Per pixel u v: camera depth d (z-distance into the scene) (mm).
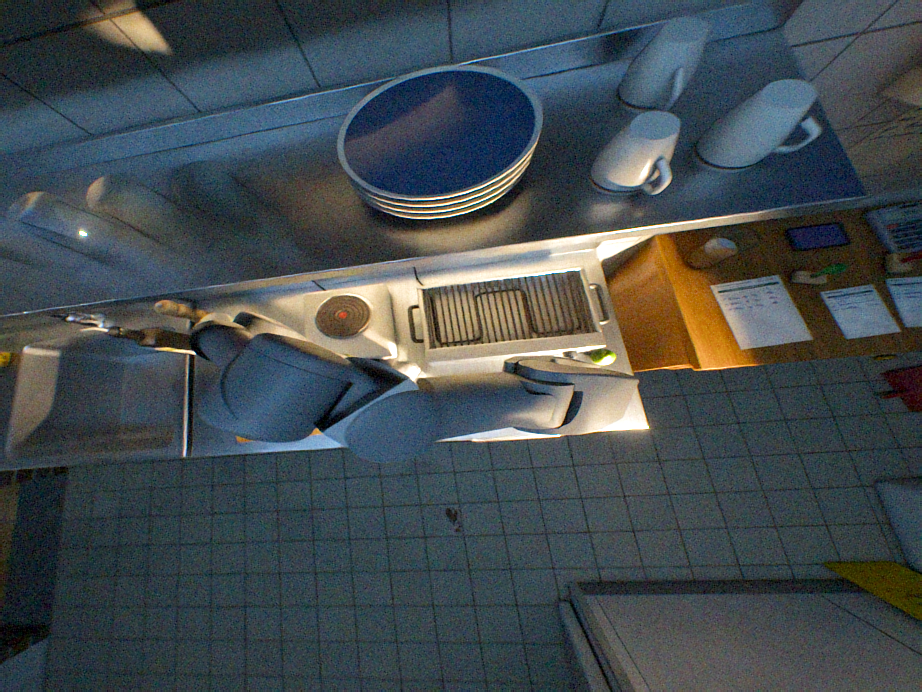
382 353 730
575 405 269
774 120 236
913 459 1318
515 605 1408
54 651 1648
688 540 1367
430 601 1455
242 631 1541
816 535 1310
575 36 299
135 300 353
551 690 1325
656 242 742
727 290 692
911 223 653
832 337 646
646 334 848
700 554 1351
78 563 1730
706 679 902
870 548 1277
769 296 678
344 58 306
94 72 300
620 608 1210
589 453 1492
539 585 1409
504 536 1471
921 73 361
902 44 338
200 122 351
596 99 316
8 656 1524
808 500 1338
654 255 758
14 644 1553
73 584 1709
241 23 272
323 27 279
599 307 744
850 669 895
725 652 983
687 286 707
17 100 320
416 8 271
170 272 345
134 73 304
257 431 152
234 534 1645
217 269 337
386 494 1581
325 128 357
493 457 1547
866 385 1395
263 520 1639
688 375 1503
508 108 271
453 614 1432
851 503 1316
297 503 1633
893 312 641
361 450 178
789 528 1327
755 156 262
